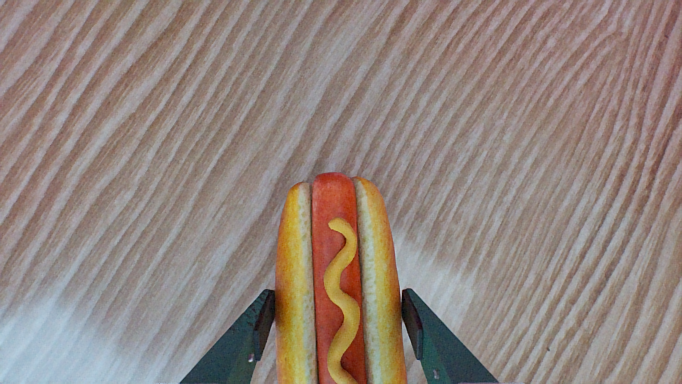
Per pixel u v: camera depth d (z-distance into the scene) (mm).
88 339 171
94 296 173
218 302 175
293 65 188
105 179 178
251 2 190
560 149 191
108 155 179
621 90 195
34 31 183
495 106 191
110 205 177
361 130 186
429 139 188
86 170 178
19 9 184
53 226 175
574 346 182
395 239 182
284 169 183
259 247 179
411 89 190
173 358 172
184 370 172
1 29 182
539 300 183
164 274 175
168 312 174
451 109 190
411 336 135
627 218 189
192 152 181
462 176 187
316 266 136
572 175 190
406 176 185
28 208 175
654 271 187
